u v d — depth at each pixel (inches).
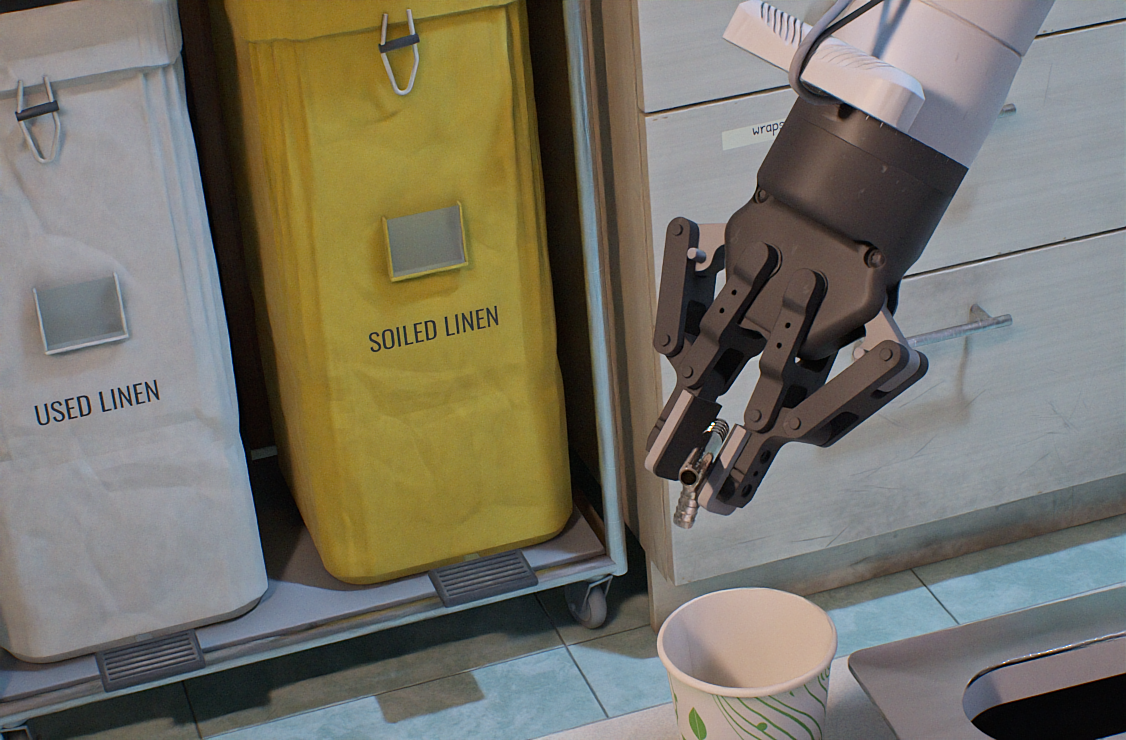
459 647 100.29
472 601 92.18
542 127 99.62
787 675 42.59
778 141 37.31
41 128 83.30
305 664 100.03
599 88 90.28
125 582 92.16
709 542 95.28
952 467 97.63
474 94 88.05
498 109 88.61
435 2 85.64
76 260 85.71
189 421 90.09
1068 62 90.72
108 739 96.41
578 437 105.31
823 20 35.15
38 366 86.99
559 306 103.47
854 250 36.93
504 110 88.68
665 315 38.81
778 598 42.08
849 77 34.65
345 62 85.86
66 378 87.56
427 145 88.34
